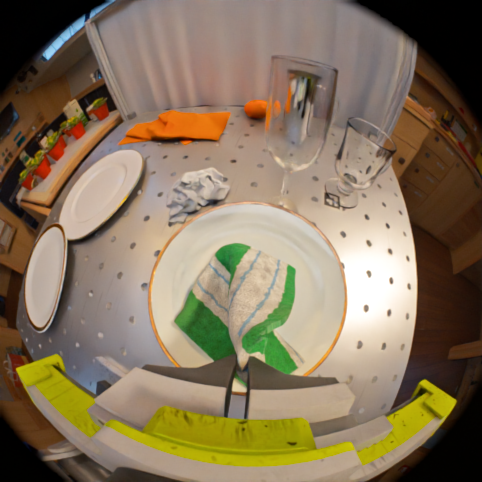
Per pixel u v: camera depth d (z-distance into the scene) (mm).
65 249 249
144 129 414
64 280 255
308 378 60
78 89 758
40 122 619
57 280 241
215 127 367
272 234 242
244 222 247
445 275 770
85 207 310
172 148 357
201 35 193
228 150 333
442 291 731
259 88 352
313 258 220
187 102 442
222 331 199
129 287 240
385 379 149
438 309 689
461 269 615
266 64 272
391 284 205
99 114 514
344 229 247
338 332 174
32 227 837
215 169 285
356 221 251
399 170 486
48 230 286
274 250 236
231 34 188
